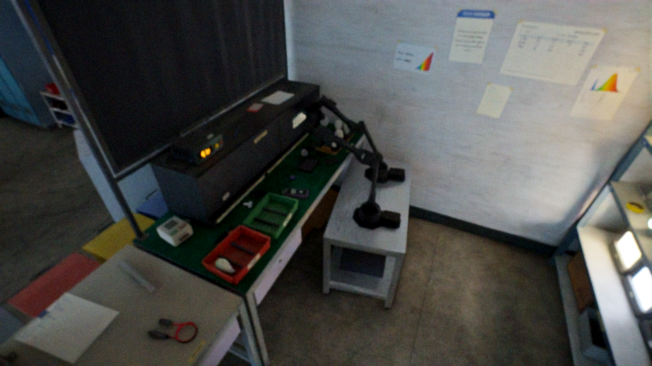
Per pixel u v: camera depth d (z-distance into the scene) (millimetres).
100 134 1260
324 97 2044
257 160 1891
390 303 2056
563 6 1639
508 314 2087
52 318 1220
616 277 1831
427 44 2010
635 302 1660
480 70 1967
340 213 1988
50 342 1146
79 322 1209
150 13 1325
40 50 1008
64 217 2759
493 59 1904
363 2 2026
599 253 1976
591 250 1995
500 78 1946
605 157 1950
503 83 1955
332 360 1839
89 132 1210
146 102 1414
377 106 2398
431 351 1888
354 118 2540
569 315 1968
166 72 1472
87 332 1179
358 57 2245
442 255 2488
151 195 2408
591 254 1969
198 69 1643
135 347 1141
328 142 1691
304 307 2112
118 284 1354
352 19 2114
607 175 2002
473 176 2392
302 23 2272
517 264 2423
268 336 1948
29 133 3978
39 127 4113
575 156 2017
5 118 4310
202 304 1287
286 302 2140
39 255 2416
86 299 1293
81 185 3132
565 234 2345
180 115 1619
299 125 2272
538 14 1698
